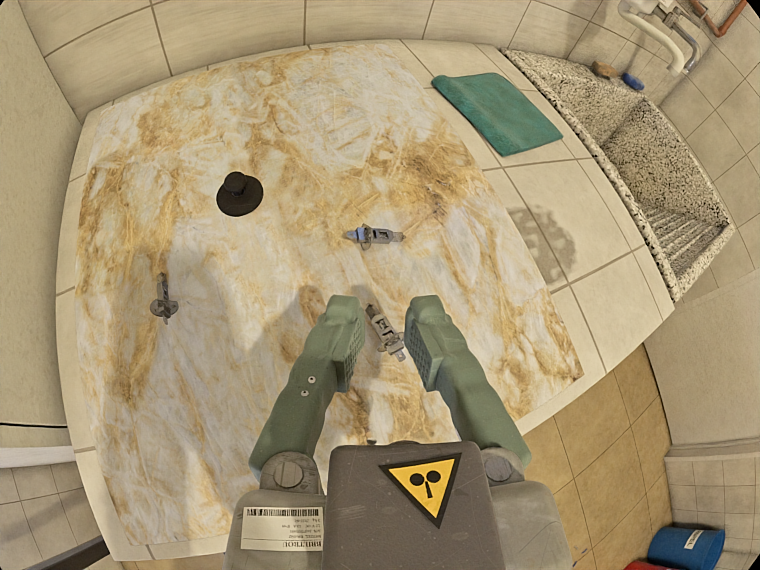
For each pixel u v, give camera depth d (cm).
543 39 47.2
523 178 33.6
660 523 95.9
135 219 24.8
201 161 28.1
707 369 92.7
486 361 25.2
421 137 33.1
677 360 110.8
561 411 113.8
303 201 27.9
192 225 25.5
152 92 31.2
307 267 25.8
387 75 36.9
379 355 24.1
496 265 28.6
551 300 28.2
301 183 28.6
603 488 102.7
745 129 48.1
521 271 28.8
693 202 58.0
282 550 5.4
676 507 95.9
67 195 24.5
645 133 65.7
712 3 27.6
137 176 26.5
